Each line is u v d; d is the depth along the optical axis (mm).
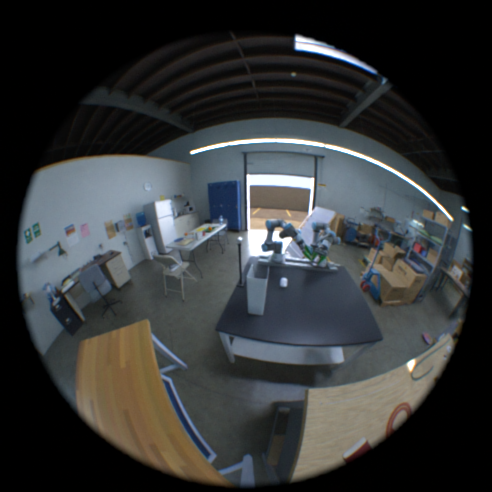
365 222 3641
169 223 3286
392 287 1165
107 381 191
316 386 721
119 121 1213
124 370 297
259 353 967
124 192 2077
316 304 806
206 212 5231
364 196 3208
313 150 2889
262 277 1125
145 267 2717
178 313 1611
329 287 948
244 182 4285
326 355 841
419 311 829
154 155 4222
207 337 1321
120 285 1863
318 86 914
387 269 1730
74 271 1027
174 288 2090
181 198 4369
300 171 3554
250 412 588
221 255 3218
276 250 1240
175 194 3998
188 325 1451
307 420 165
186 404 597
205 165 4218
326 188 3620
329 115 1938
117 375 253
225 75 936
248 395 744
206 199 4942
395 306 1232
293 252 2802
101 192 1449
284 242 3949
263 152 3545
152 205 2668
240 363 1051
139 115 1522
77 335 652
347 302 771
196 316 1594
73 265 1036
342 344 502
